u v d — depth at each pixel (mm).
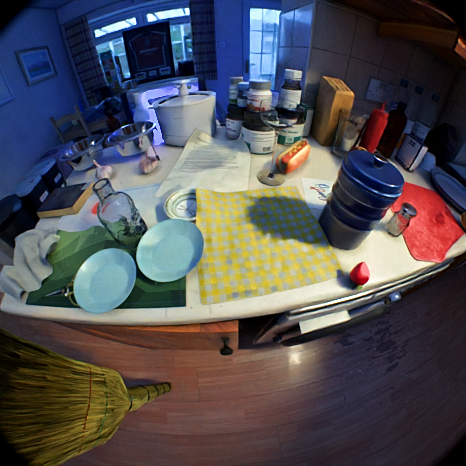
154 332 291
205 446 620
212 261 301
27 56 806
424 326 906
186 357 935
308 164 481
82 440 202
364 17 288
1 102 729
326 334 474
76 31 1137
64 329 963
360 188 214
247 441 639
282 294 265
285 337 568
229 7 1416
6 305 224
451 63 300
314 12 304
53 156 1304
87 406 264
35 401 150
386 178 199
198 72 2020
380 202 208
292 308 269
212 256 307
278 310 263
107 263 288
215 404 773
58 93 1468
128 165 506
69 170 1477
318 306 312
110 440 573
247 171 455
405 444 453
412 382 695
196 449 606
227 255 307
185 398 788
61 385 221
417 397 623
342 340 952
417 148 430
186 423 699
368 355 870
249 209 371
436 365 711
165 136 537
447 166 519
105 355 899
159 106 447
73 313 237
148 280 279
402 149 499
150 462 528
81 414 237
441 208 379
